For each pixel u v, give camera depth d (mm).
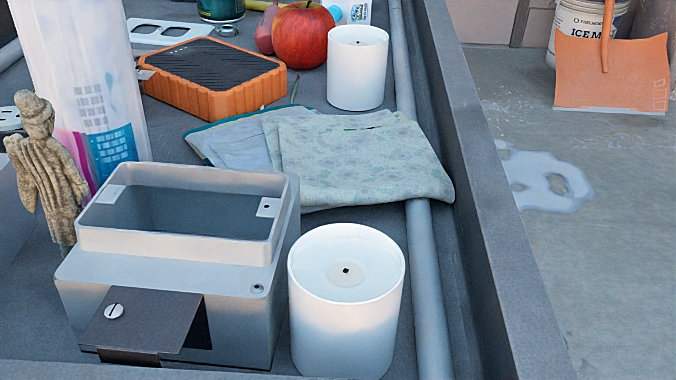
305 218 394
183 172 320
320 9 575
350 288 263
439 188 388
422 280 324
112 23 334
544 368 237
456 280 348
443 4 642
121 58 349
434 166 416
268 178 317
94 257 275
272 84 525
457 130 403
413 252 348
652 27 2470
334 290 262
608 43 2345
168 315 247
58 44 321
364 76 505
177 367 290
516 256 294
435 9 627
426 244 349
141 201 353
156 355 231
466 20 2770
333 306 245
